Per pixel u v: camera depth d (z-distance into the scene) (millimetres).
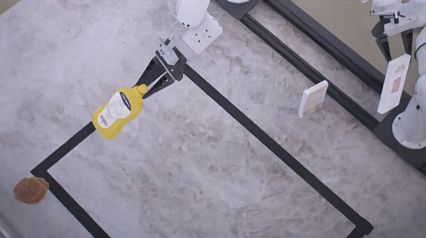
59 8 2695
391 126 2452
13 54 2589
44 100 2500
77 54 2597
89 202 2320
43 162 2384
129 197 2333
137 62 2588
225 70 2583
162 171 2381
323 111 2513
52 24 2659
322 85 2379
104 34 2644
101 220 2291
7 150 2402
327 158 2424
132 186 2352
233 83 2557
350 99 2506
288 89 2552
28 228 2271
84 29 2652
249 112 2501
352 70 2586
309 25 2657
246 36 2659
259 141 2447
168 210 2315
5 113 2470
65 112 2479
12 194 2325
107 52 2605
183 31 2661
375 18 3664
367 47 3574
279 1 2707
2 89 2516
